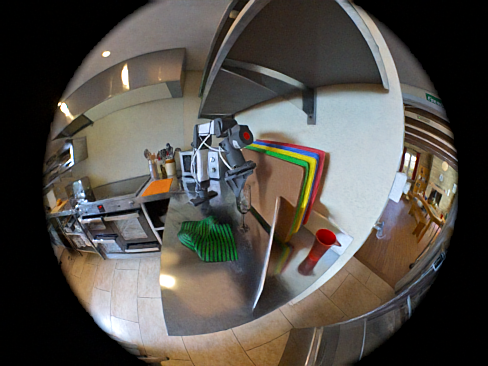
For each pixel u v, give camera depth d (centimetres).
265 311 20.0
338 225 37.5
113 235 62.9
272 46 14.6
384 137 17.9
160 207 118.6
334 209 39.2
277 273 32.2
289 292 25.2
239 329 46.5
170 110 102.3
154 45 26.1
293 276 30.5
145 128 94.9
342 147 32.8
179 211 60.8
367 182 26.1
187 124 119.5
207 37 40.3
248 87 43.2
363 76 13.1
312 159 31.7
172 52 43.3
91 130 43.9
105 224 54.8
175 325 11.1
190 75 93.0
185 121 116.9
